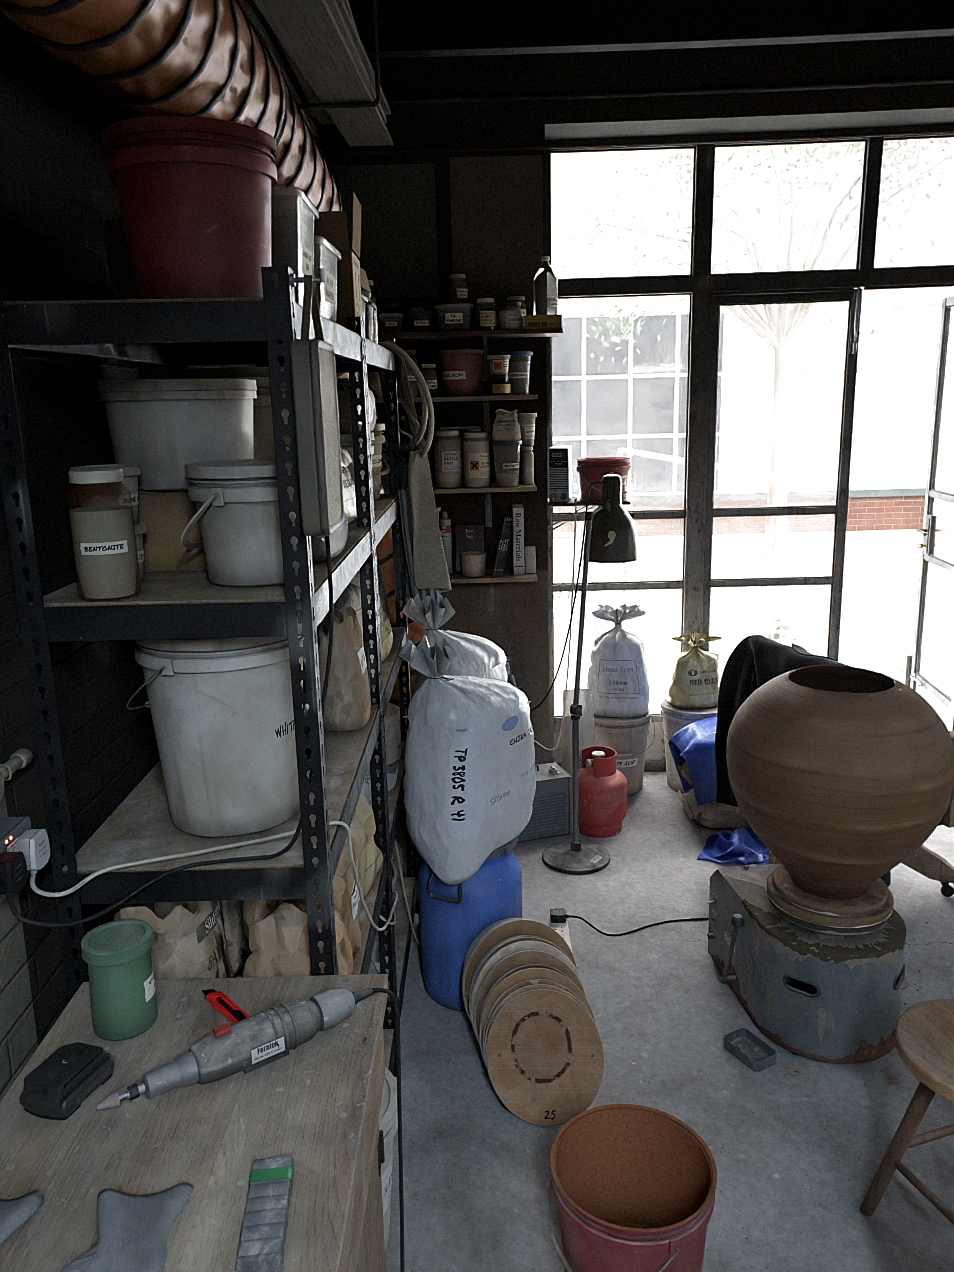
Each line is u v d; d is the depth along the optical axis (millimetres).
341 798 1891
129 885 1633
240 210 1476
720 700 3712
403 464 3181
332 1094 1375
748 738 2576
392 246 3998
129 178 1450
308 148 2352
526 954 2718
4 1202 1200
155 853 1682
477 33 3394
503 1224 2200
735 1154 2383
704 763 4029
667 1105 2547
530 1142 2433
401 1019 2918
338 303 2293
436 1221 2213
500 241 3991
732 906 2948
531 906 3539
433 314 4062
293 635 1531
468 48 3405
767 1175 2320
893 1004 2671
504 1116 2521
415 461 3065
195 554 1781
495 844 2801
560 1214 1997
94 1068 1398
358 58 2749
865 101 3878
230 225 1470
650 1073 2665
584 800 4033
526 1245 2146
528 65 3853
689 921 3416
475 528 4240
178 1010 1574
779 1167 2343
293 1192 1211
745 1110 2525
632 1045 2779
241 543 1597
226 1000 1584
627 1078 2648
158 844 1716
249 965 1781
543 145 3879
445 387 3980
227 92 1730
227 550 1605
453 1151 2411
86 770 1883
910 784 2394
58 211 1829
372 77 2981
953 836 4021
